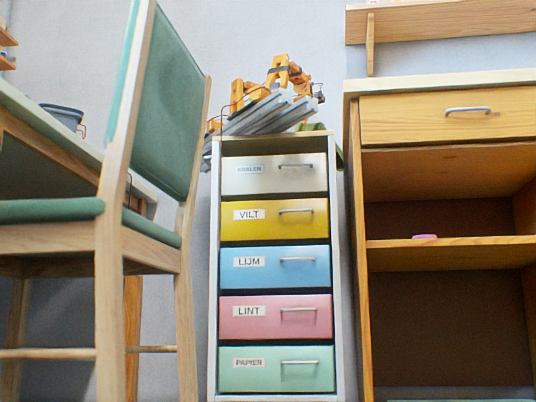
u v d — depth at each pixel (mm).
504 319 1782
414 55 2073
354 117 1419
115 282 931
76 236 968
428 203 1905
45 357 923
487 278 1820
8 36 2160
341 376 1380
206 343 1893
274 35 2162
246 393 1450
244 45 2166
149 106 1093
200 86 1379
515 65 2017
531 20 1960
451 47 2064
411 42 2087
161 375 1884
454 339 1785
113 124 1001
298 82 1816
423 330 1803
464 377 1753
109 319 912
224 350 1438
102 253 943
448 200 1900
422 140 1364
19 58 2272
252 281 1475
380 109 1397
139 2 1059
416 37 2062
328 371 1396
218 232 1528
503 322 1781
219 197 1429
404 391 1782
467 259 1580
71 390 1906
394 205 1917
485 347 1768
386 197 1868
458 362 1766
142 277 1917
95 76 2209
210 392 1407
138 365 1846
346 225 1940
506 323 1779
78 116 1593
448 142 1396
